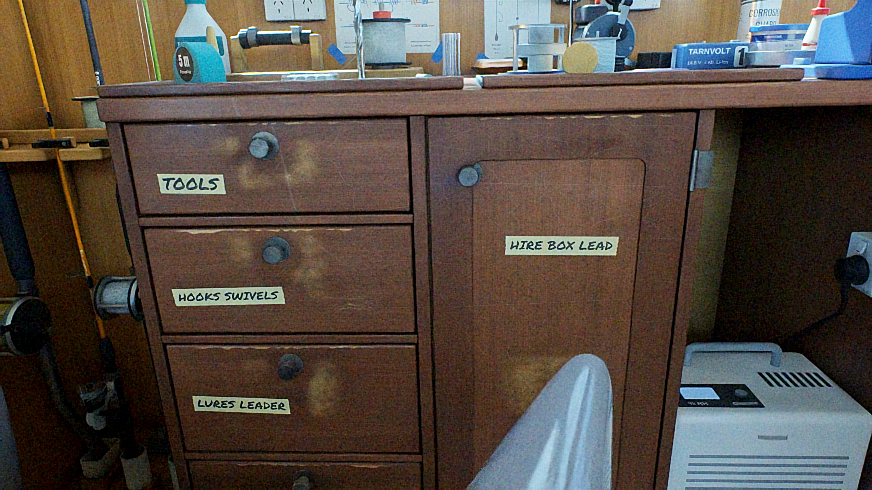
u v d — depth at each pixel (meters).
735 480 0.820
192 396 0.793
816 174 0.920
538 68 0.739
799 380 0.867
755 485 0.822
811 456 0.801
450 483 0.816
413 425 0.790
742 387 0.850
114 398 1.120
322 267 0.722
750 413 0.795
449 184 0.679
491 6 1.121
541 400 0.342
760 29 0.929
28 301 1.000
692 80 0.621
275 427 0.802
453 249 0.705
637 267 0.700
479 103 0.638
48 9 1.163
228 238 0.716
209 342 0.765
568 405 0.322
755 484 0.821
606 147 0.657
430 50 1.152
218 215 0.713
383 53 0.965
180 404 0.798
